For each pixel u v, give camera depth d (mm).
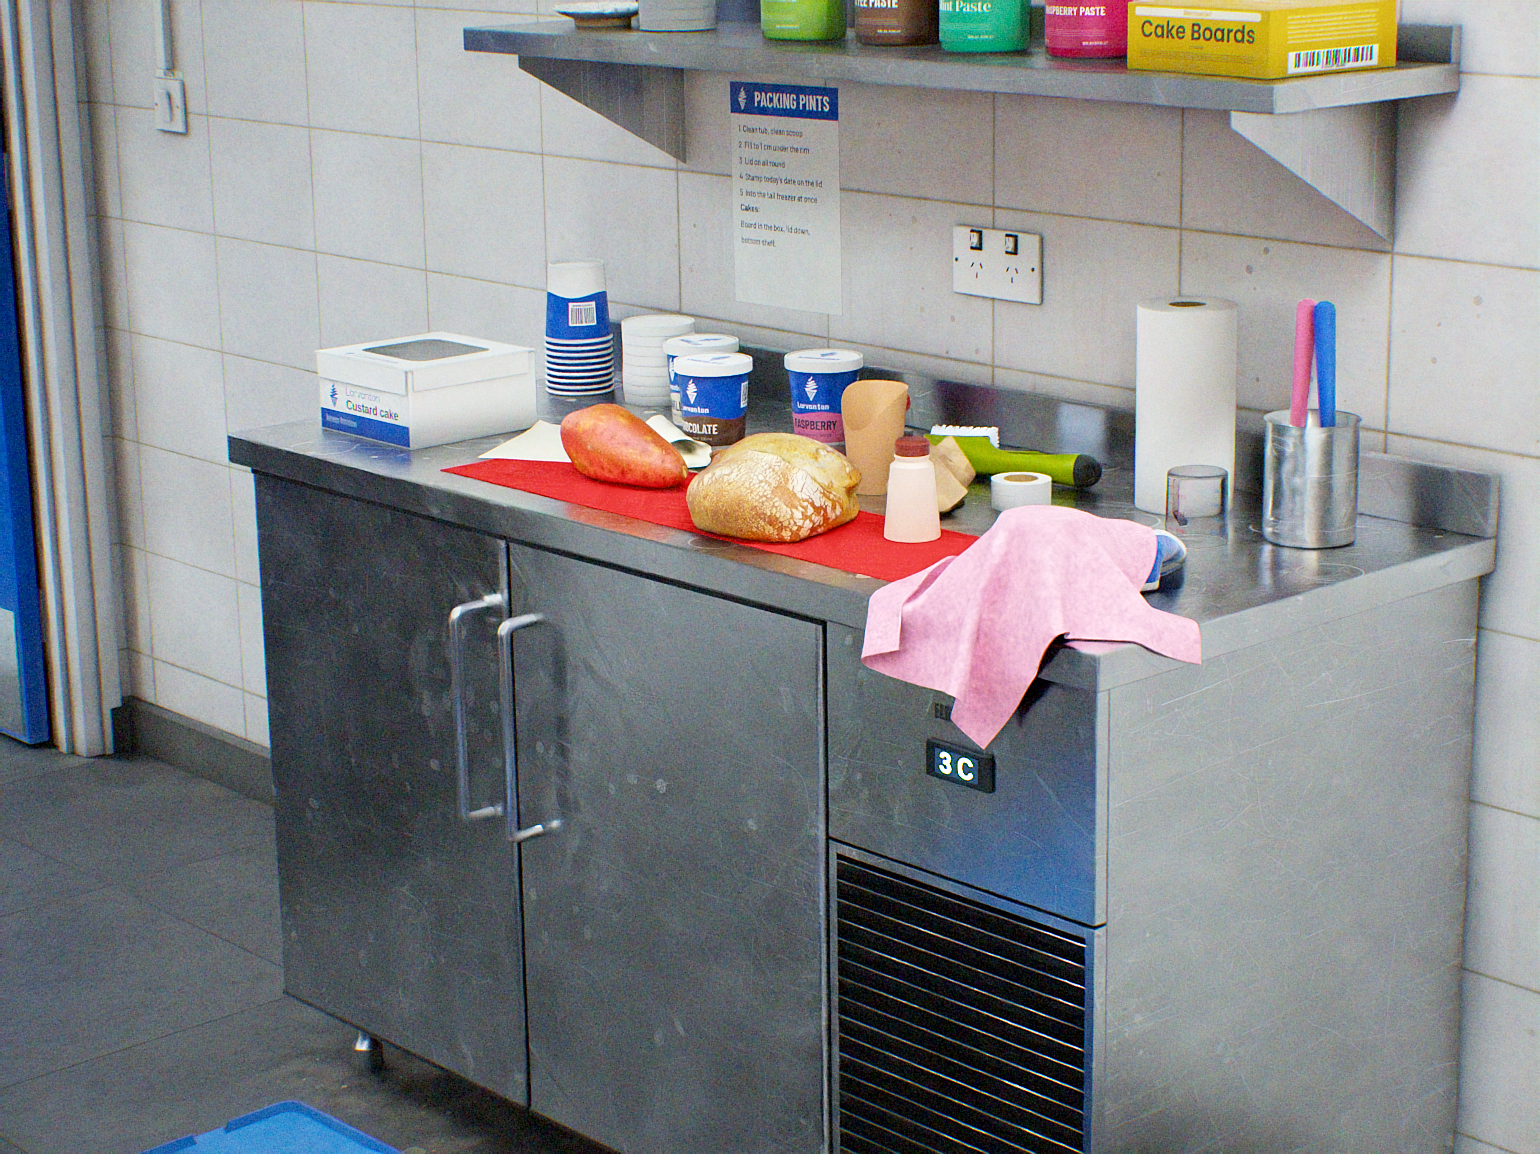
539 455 3724
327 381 3886
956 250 3776
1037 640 2866
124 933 4663
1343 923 3211
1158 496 3367
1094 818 2899
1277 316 3431
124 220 5281
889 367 3890
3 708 5640
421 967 3825
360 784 3854
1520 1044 3362
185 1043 4242
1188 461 3345
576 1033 3599
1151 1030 3016
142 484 5400
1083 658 2840
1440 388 3282
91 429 5406
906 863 3120
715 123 4083
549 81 3955
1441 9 3194
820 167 3945
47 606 5538
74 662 5500
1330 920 3194
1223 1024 3096
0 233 5368
